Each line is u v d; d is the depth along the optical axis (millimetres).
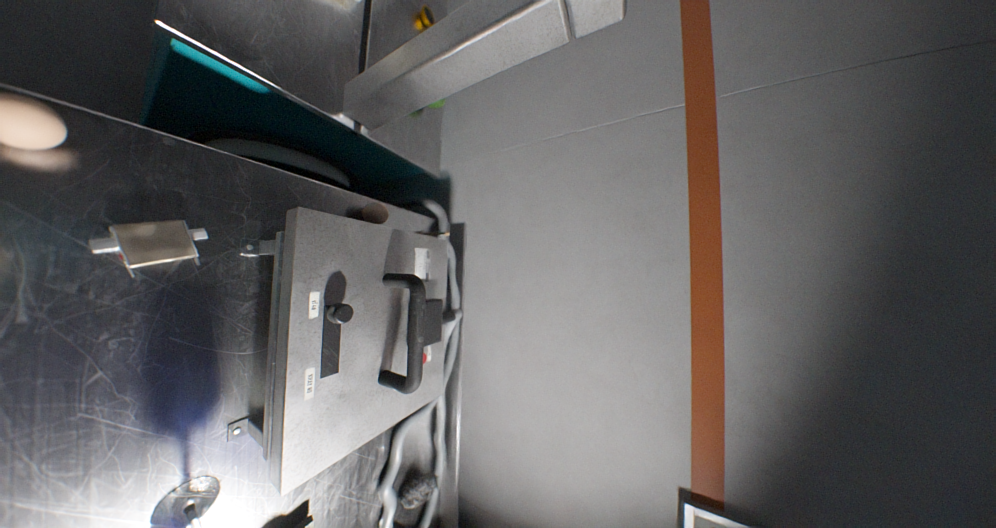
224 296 307
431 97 438
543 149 682
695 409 485
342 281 338
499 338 716
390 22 588
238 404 318
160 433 258
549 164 671
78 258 214
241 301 321
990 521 306
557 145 662
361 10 519
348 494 452
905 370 357
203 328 290
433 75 388
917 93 362
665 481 502
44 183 197
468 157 814
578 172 630
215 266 299
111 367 231
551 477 619
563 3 280
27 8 510
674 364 507
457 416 677
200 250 287
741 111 474
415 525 604
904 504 348
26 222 190
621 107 587
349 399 347
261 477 338
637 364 541
